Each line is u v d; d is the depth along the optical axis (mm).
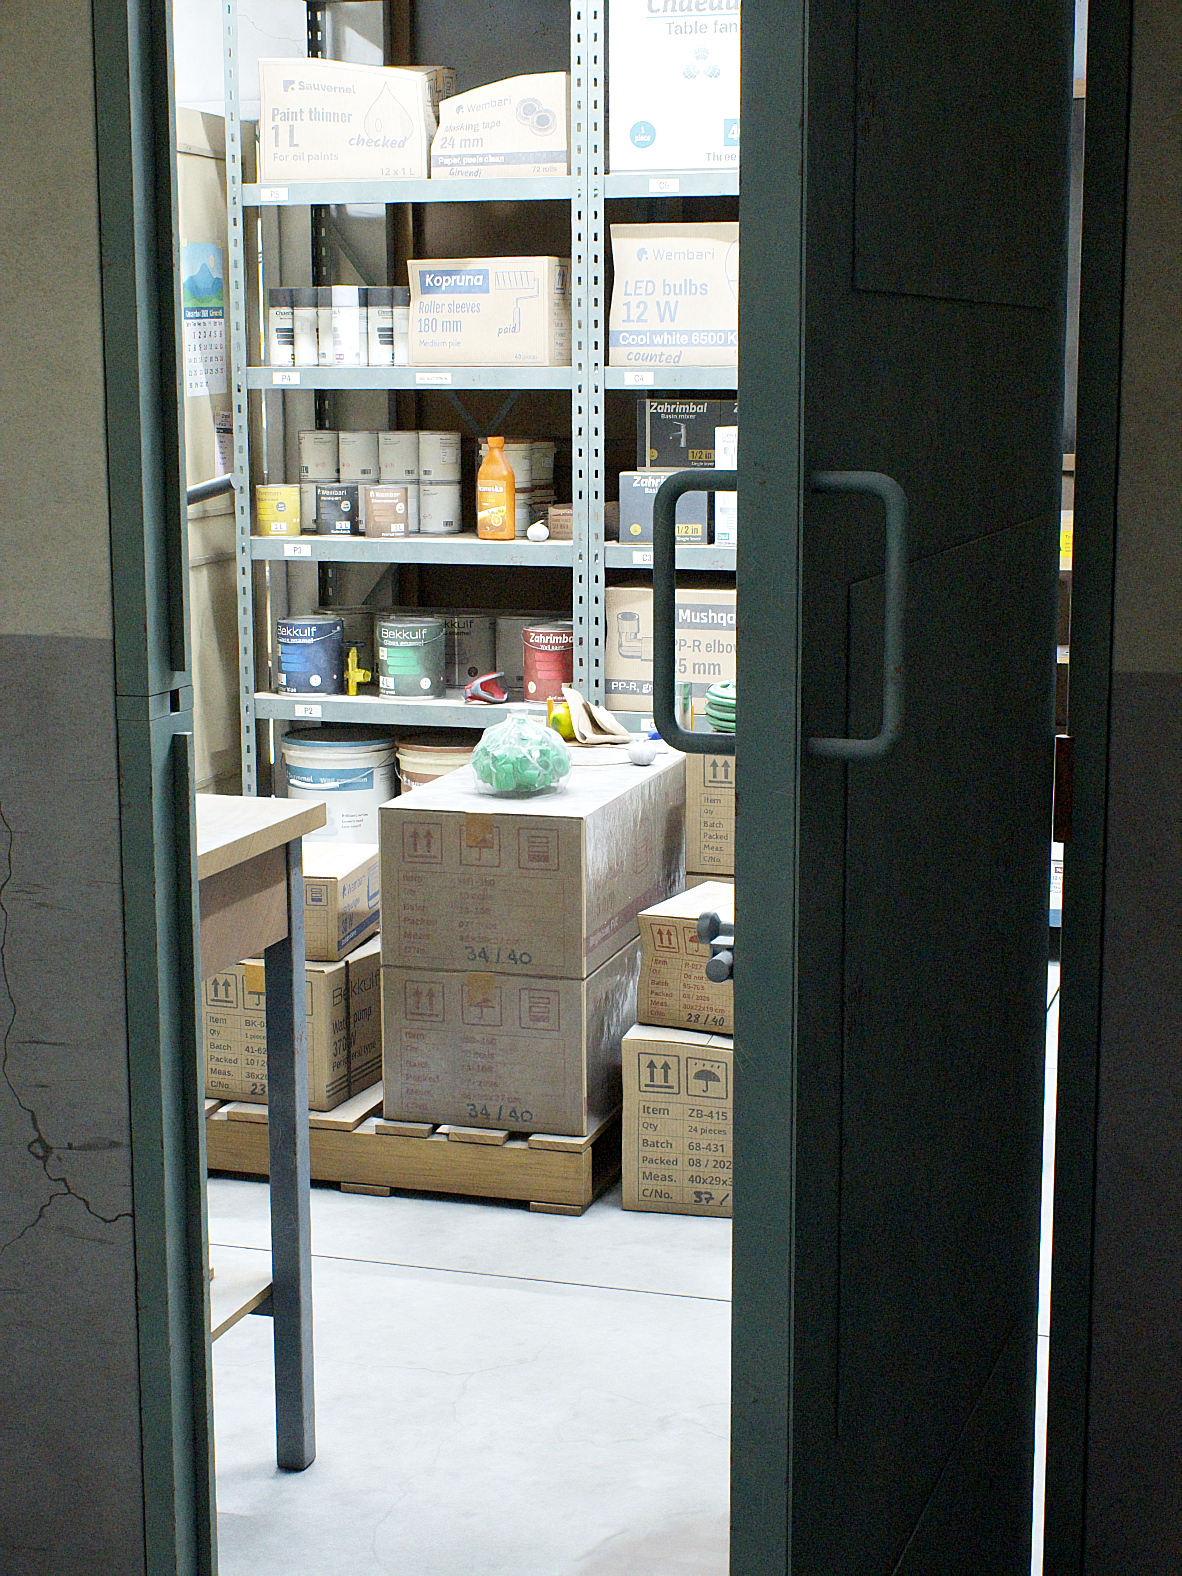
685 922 4198
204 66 6772
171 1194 2470
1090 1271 2195
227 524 6668
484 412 6777
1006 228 1779
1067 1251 2196
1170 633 2085
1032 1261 2163
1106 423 2074
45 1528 2559
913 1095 1633
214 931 2927
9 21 2306
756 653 1322
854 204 1368
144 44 2306
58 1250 2501
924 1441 1746
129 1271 2481
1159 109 2022
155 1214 2463
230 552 6682
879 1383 1595
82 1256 2494
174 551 2395
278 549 6300
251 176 6735
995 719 1841
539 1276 3931
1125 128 2033
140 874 2408
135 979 2428
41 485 2372
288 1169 3182
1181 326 2044
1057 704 6447
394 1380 3533
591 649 6093
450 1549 3032
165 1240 2465
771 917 1342
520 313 6056
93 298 2325
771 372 1296
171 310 2356
